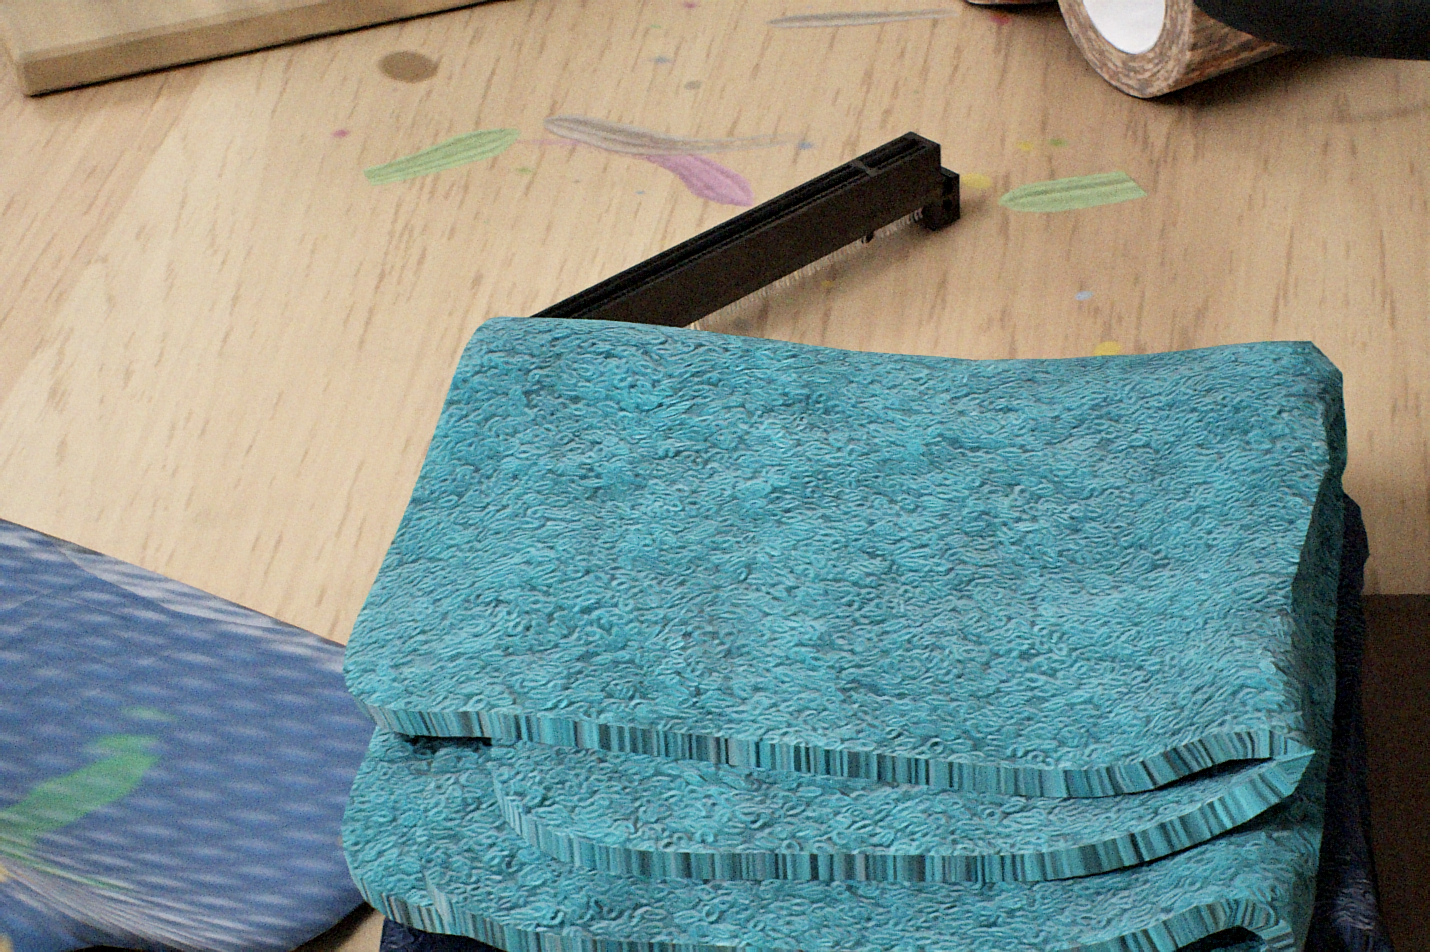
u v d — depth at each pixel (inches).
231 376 22.86
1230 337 22.63
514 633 18.11
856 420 19.63
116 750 19.52
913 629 17.98
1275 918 16.12
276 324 23.38
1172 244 23.65
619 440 19.53
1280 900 16.20
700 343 20.28
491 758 17.80
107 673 20.12
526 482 19.28
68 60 26.22
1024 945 16.38
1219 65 24.97
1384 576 20.36
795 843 16.86
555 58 26.43
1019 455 19.26
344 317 23.42
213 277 23.95
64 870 18.35
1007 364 20.19
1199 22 24.47
